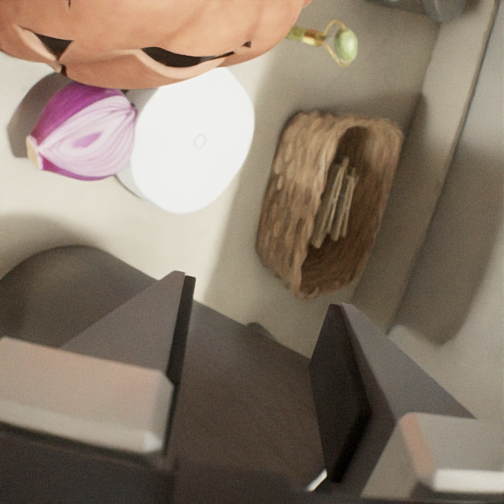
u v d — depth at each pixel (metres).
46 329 0.332
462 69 0.684
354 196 0.649
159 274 0.524
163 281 0.086
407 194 0.761
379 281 0.803
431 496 0.050
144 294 0.080
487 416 0.749
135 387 0.052
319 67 0.559
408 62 0.678
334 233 0.615
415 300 0.820
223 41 0.224
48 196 0.401
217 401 0.249
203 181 0.457
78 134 0.352
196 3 0.202
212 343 0.290
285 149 0.550
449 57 0.694
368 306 0.819
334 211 0.610
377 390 0.070
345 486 0.073
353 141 0.633
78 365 0.053
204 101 0.420
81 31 0.203
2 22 0.222
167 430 0.070
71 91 0.334
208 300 0.593
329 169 0.587
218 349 0.284
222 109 0.437
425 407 0.067
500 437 0.057
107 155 0.364
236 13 0.216
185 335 0.076
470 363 0.764
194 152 0.435
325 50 0.554
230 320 0.336
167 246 0.516
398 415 0.064
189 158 0.434
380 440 0.065
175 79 0.245
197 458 0.229
